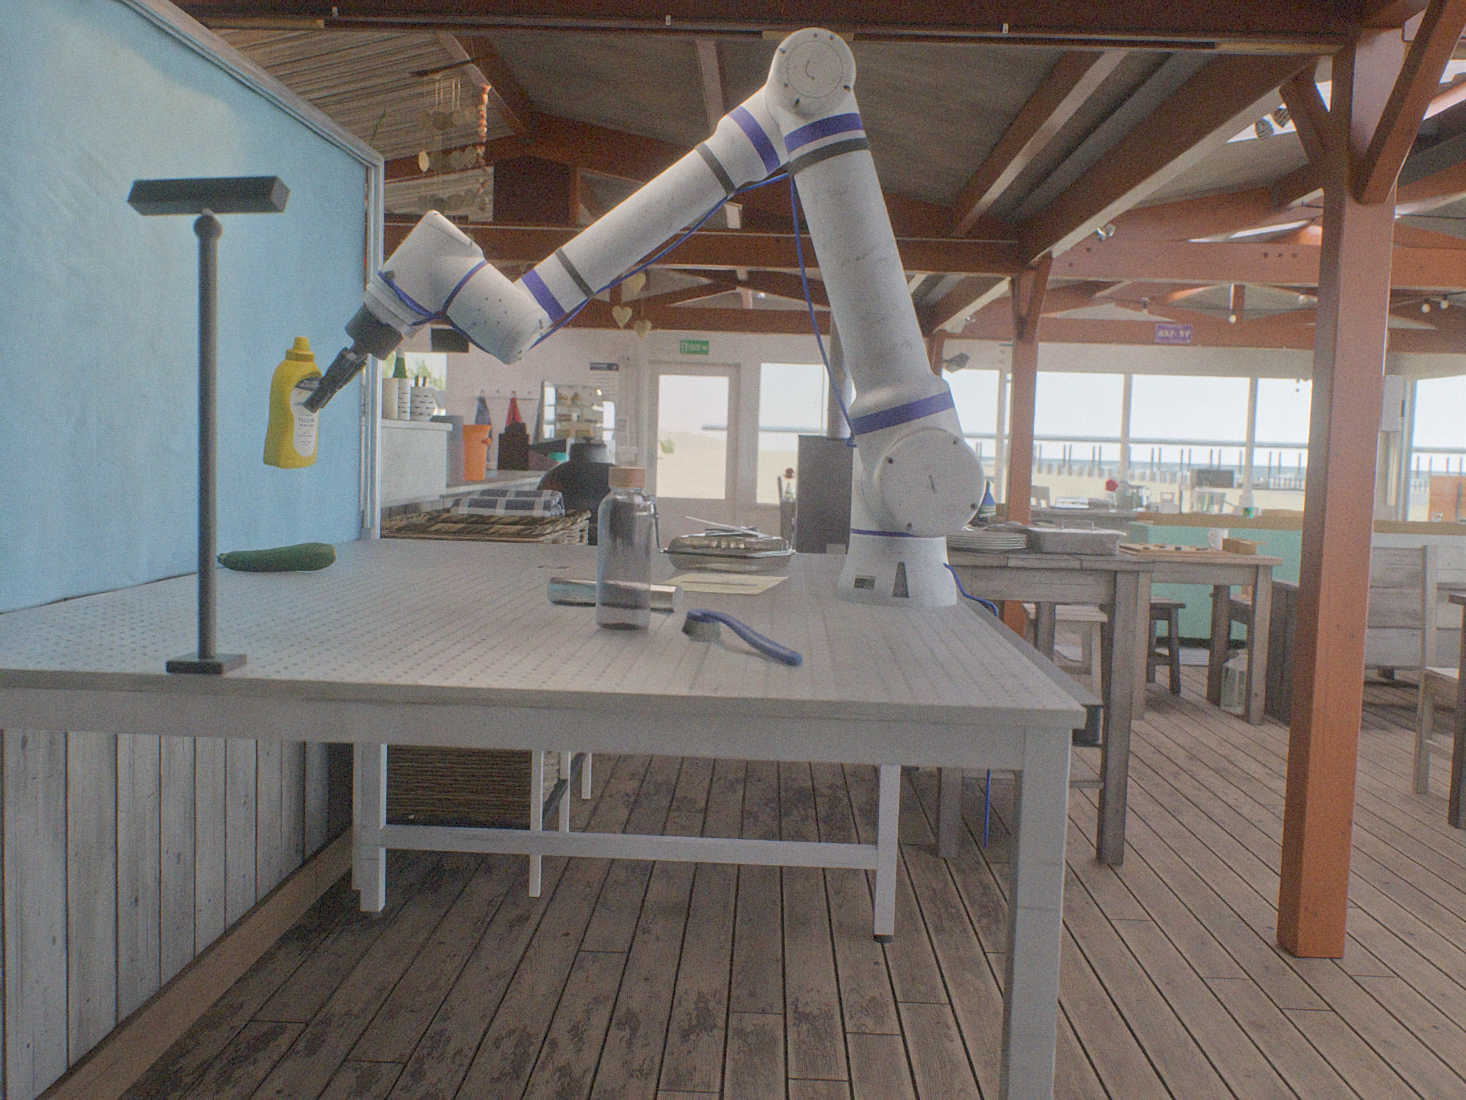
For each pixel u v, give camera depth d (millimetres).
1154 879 3797
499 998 2846
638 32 3186
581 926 3284
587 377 14031
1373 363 3115
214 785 2784
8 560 1778
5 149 1744
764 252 7191
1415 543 8446
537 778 3449
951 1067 2591
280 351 2700
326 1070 2498
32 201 1804
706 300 13941
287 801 3224
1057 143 5600
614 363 14011
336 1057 2552
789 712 1339
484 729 1363
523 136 7044
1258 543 6089
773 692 1368
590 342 14003
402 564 2617
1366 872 3928
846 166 1960
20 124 1771
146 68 2108
